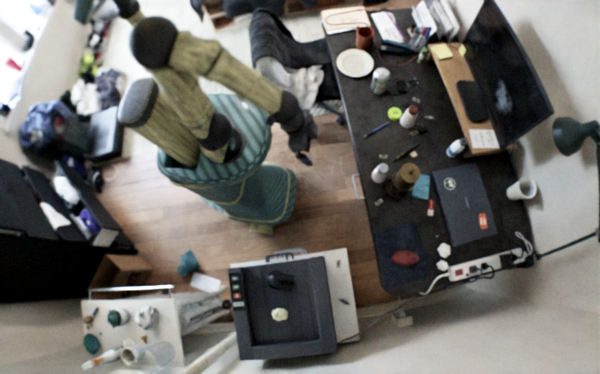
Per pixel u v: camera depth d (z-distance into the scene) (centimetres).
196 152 91.8
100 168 208.9
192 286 177.0
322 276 91.5
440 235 96.5
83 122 212.5
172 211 191.9
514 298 105.6
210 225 185.8
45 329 109.5
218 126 75.0
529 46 73.8
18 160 166.9
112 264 162.7
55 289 127.2
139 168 204.8
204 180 88.7
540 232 86.9
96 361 79.0
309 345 86.2
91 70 238.2
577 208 66.5
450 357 69.6
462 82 99.3
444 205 96.9
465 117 96.9
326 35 124.8
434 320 111.6
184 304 117.3
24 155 173.4
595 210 58.6
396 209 101.1
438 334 92.5
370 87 114.8
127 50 244.1
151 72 44.5
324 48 155.7
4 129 151.4
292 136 70.7
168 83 49.0
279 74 134.2
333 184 182.3
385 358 82.5
